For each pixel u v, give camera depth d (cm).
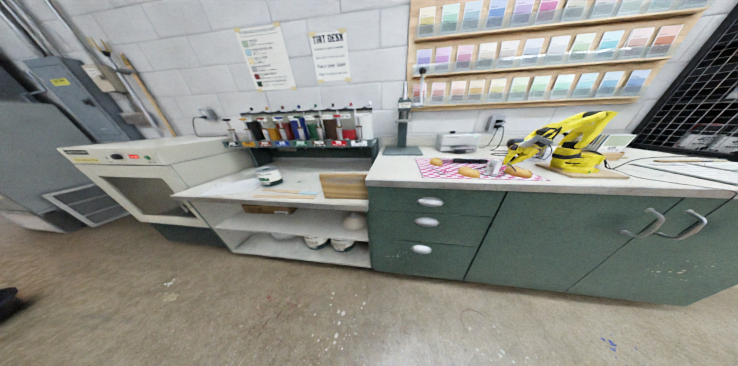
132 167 83.3
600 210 52.2
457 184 52.6
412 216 65.7
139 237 138.0
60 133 141.9
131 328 76.4
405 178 56.8
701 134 74.2
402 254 80.3
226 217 104.8
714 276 59.7
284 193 77.4
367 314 78.7
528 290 86.8
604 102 86.4
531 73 84.5
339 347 67.7
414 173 61.4
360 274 98.8
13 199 125.5
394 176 59.1
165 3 92.6
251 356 65.9
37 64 115.1
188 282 97.5
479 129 104.0
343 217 102.6
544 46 78.4
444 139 90.0
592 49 76.6
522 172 53.4
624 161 67.0
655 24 69.9
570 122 47.9
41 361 66.6
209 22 94.5
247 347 68.6
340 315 78.6
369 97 103.3
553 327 71.6
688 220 49.8
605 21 70.5
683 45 72.9
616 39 73.1
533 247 65.1
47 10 103.6
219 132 134.2
